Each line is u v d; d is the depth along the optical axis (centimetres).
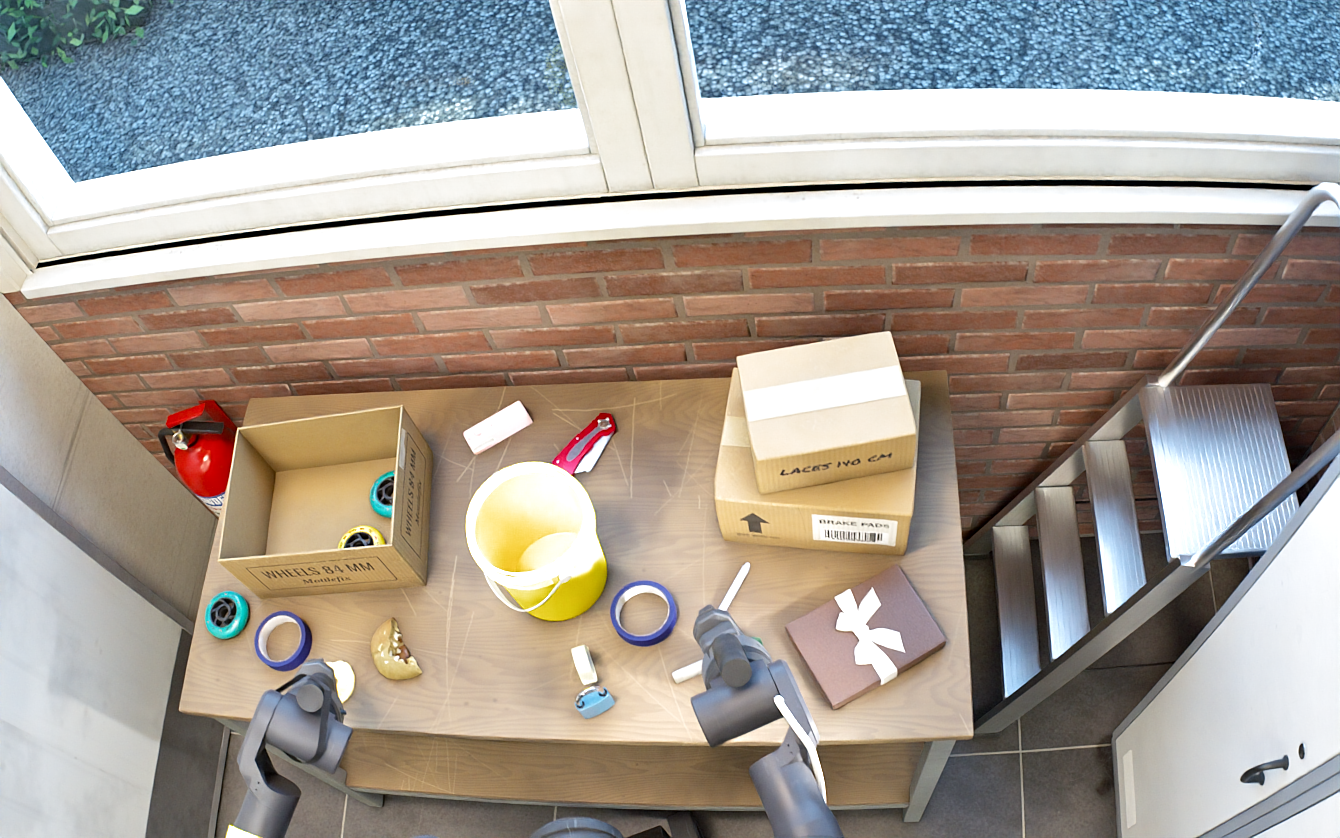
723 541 161.1
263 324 179.7
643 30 126.9
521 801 203.4
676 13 126.2
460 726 151.4
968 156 142.1
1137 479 212.2
